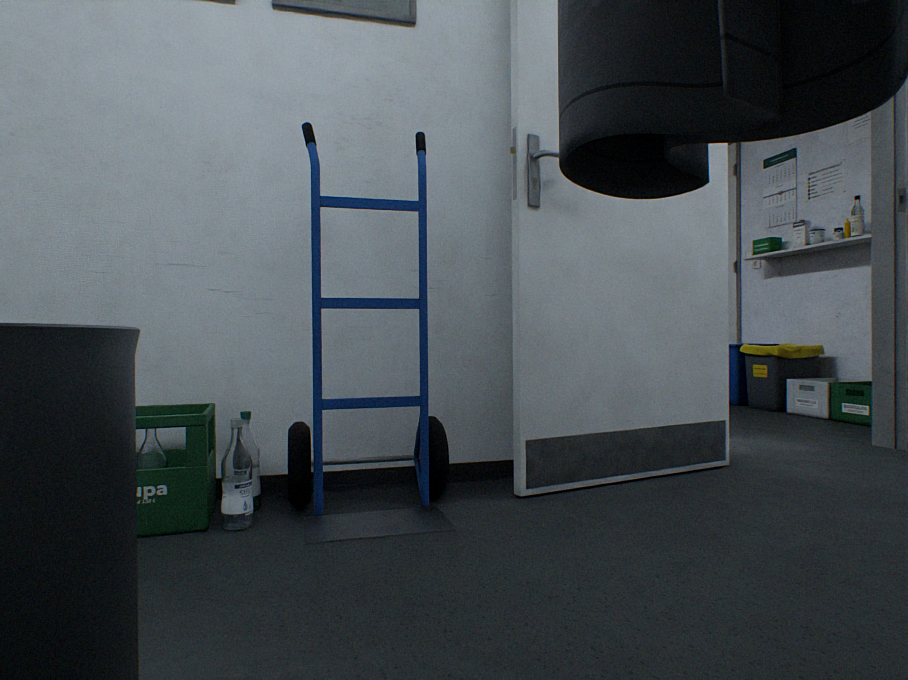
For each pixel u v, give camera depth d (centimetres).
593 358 191.2
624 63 36.1
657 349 203.9
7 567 15.2
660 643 94.3
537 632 98.2
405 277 196.0
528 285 179.8
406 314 196.1
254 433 184.1
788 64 35.8
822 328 393.2
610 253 194.3
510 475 205.1
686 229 210.1
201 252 180.0
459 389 200.9
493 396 204.0
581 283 188.9
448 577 121.0
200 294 180.0
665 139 38.1
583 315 189.3
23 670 15.6
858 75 32.7
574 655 91.0
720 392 218.2
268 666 88.6
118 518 19.6
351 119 191.2
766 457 237.4
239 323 182.9
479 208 202.4
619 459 196.2
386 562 129.3
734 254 470.3
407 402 167.1
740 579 118.8
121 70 174.2
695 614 104.1
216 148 180.9
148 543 142.6
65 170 170.6
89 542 17.8
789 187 417.8
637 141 46.9
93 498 18.0
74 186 171.2
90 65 172.1
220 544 141.5
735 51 30.3
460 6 200.3
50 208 169.7
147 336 176.3
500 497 181.2
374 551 136.1
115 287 174.1
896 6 29.1
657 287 203.8
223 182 181.5
